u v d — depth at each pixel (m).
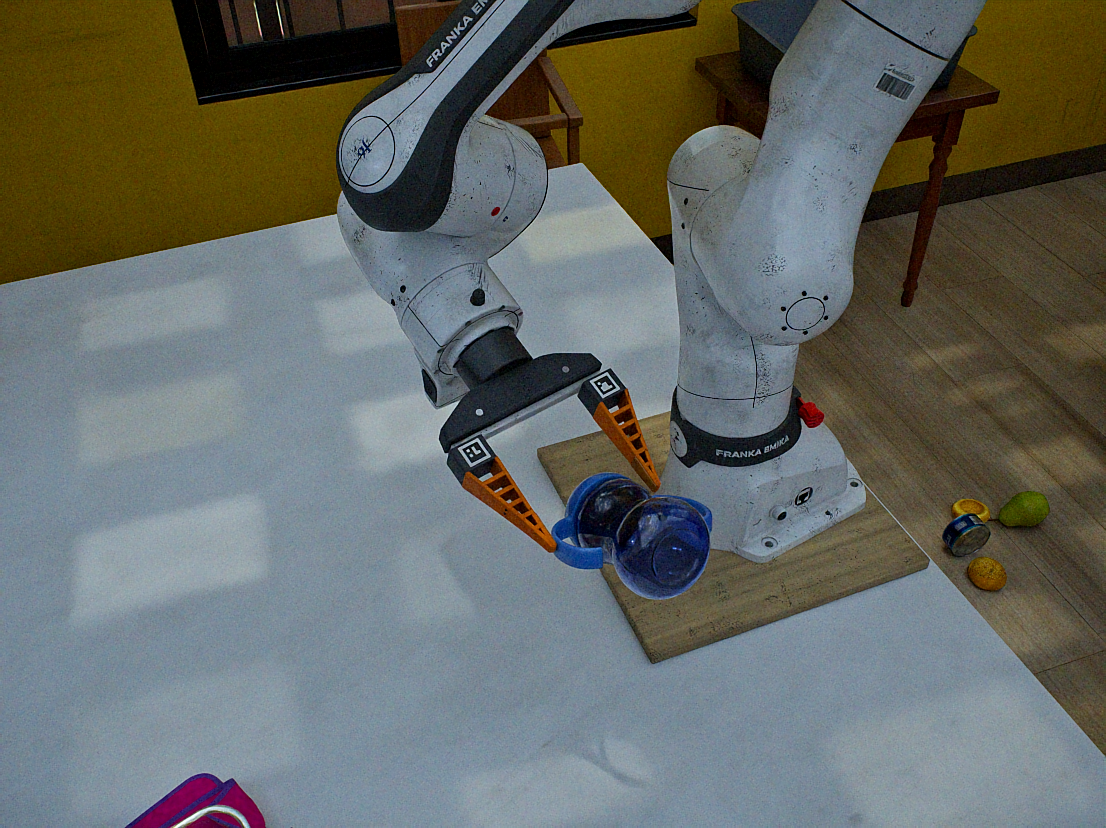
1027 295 2.821
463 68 0.693
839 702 0.936
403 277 0.818
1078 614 2.012
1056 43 2.948
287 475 1.180
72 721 0.944
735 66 2.511
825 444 1.058
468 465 0.759
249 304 1.442
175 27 2.169
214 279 1.492
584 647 0.989
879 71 0.761
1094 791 0.865
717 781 0.881
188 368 1.336
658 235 2.913
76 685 0.973
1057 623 1.997
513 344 0.806
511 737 0.919
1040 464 2.326
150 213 2.399
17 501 1.161
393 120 0.708
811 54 0.782
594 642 0.994
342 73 2.353
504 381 0.800
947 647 0.978
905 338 2.691
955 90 2.374
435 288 0.802
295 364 1.336
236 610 1.035
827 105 0.779
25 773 0.906
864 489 1.105
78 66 2.155
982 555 2.131
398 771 0.897
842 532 1.071
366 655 0.990
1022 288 2.845
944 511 2.227
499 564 1.071
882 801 0.864
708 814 0.859
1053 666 1.924
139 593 1.055
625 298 1.427
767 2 2.475
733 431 0.974
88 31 2.120
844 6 0.760
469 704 0.946
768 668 0.966
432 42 0.705
